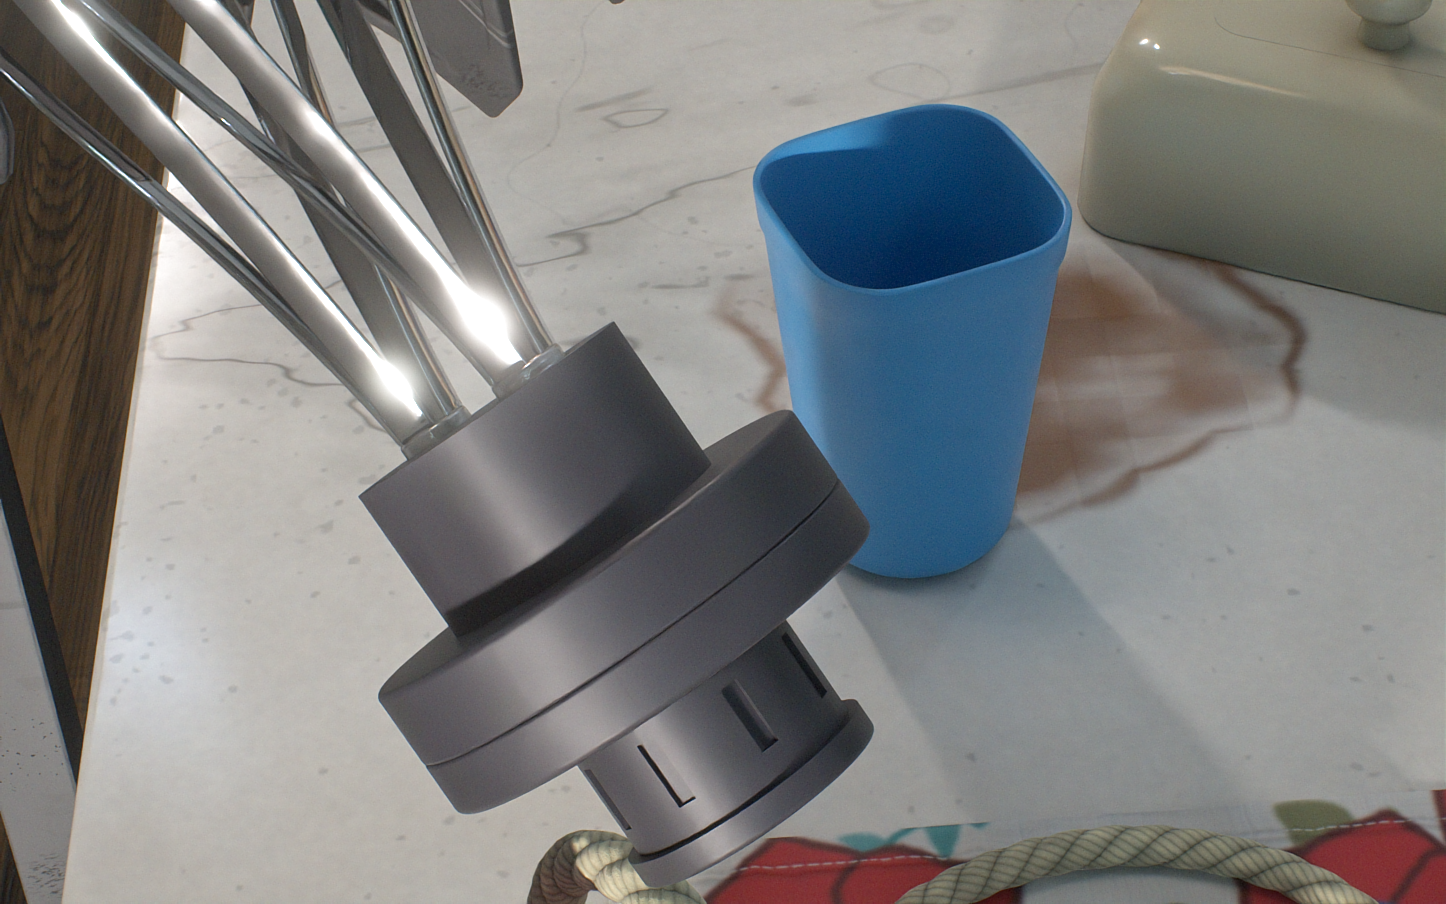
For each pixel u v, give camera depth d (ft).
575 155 2.856
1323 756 2.243
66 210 7.897
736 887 2.166
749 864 2.182
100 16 1.192
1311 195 2.611
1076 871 2.165
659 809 1.187
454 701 1.147
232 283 2.727
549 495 1.156
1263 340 2.612
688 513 1.130
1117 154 2.671
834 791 2.236
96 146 1.242
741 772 1.177
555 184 2.822
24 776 4.635
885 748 2.267
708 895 2.162
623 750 1.183
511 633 1.125
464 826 2.224
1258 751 2.250
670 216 2.778
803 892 2.161
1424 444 2.502
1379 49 2.624
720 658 1.126
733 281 2.702
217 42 1.131
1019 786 2.233
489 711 1.140
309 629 2.386
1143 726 2.274
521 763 1.142
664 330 2.653
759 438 1.177
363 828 2.226
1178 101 2.623
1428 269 2.606
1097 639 2.345
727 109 2.904
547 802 2.239
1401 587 2.376
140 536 2.476
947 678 2.320
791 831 2.208
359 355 1.217
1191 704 2.289
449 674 1.142
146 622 2.399
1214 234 2.676
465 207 1.204
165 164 1.188
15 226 7.853
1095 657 2.331
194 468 2.537
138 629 2.393
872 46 2.977
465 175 1.173
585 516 1.157
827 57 2.965
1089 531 2.438
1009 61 2.948
